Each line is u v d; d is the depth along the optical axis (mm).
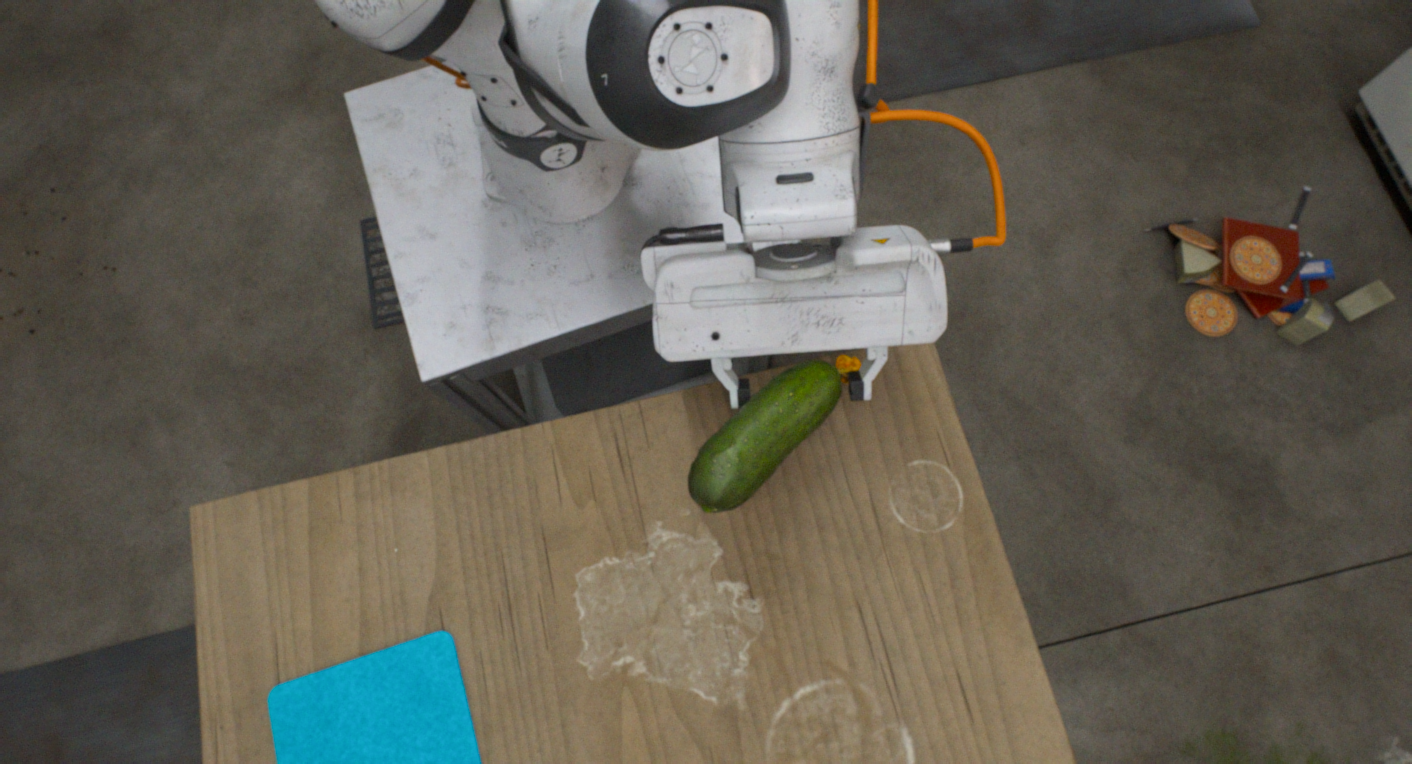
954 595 651
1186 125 1672
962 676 633
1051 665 1382
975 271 1593
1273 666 1371
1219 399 1505
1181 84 1700
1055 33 1739
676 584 659
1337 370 1515
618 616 653
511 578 664
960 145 1674
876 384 703
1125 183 1638
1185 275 1536
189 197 1690
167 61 1790
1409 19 1730
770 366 1242
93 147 1732
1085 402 1511
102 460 1533
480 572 666
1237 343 1535
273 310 1611
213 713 641
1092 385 1520
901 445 687
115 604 1455
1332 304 1552
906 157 1669
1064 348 1542
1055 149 1665
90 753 1380
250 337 1596
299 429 1539
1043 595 1415
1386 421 1485
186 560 1474
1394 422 1484
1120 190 1634
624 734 628
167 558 1476
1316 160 1641
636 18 363
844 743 622
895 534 666
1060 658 1384
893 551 662
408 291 844
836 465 683
